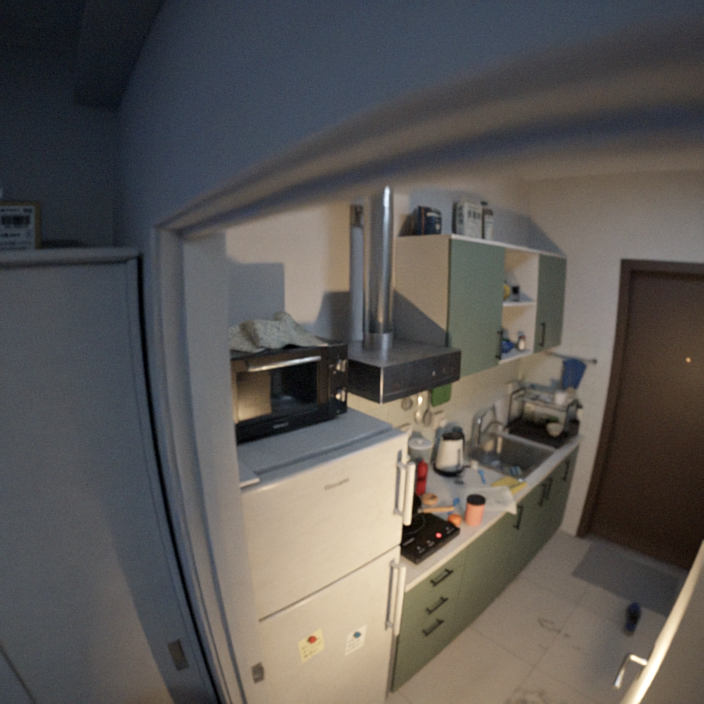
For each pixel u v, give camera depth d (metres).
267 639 0.869
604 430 2.380
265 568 0.838
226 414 0.644
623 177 2.101
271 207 0.330
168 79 0.479
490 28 0.111
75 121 0.891
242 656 0.709
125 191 0.802
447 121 0.153
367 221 1.467
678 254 1.912
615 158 0.141
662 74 0.086
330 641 1.035
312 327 1.567
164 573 0.742
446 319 1.634
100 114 0.933
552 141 0.144
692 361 1.975
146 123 0.601
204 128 0.361
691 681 0.278
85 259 0.566
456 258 1.600
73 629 0.605
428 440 1.991
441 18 0.125
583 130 0.133
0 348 0.507
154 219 0.502
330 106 0.183
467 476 2.047
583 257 2.406
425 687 1.488
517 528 1.859
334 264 1.594
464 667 1.587
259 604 0.838
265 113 0.235
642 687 0.559
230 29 0.303
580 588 2.032
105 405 0.638
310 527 0.913
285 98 0.215
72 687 0.595
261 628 0.851
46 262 0.524
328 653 1.039
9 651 0.510
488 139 0.168
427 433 2.182
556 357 2.642
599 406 2.410
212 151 0.312
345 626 1.069
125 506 0.677
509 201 2.475
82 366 0.604
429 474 2.086
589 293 2.405
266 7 0.249
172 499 0.626
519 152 0.157
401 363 1.306
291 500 0.863
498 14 0.107
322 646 1.013
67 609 0.598
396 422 1.986
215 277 0.599
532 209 2.650
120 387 0.654
